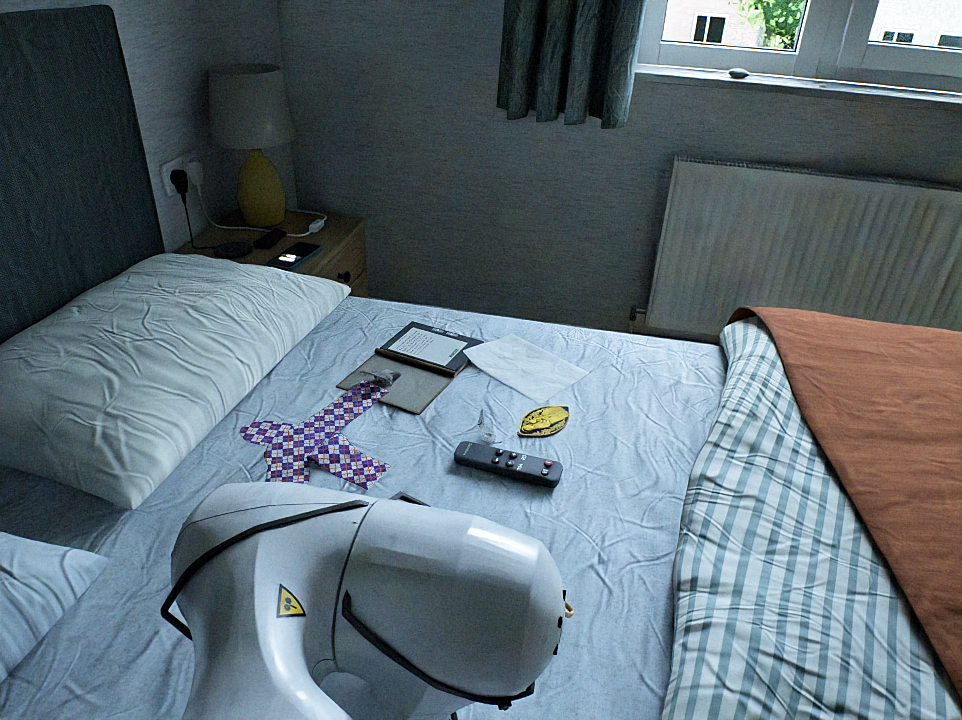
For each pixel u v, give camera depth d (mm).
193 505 950
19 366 1013
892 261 1998
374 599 389
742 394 1048
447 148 2208
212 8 1767
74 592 761
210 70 1714
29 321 1236
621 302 2361
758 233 2043
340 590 393
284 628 360
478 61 2048
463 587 388
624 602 841
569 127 2093
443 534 411
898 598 782
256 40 2000
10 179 1150
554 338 1379
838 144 1956
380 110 2188
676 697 656
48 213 1241
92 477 893
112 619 790
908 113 1874
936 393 1120
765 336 1221
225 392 1065
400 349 1298
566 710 720
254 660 337
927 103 1812
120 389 986
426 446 1081
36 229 1219
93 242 1368
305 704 321
